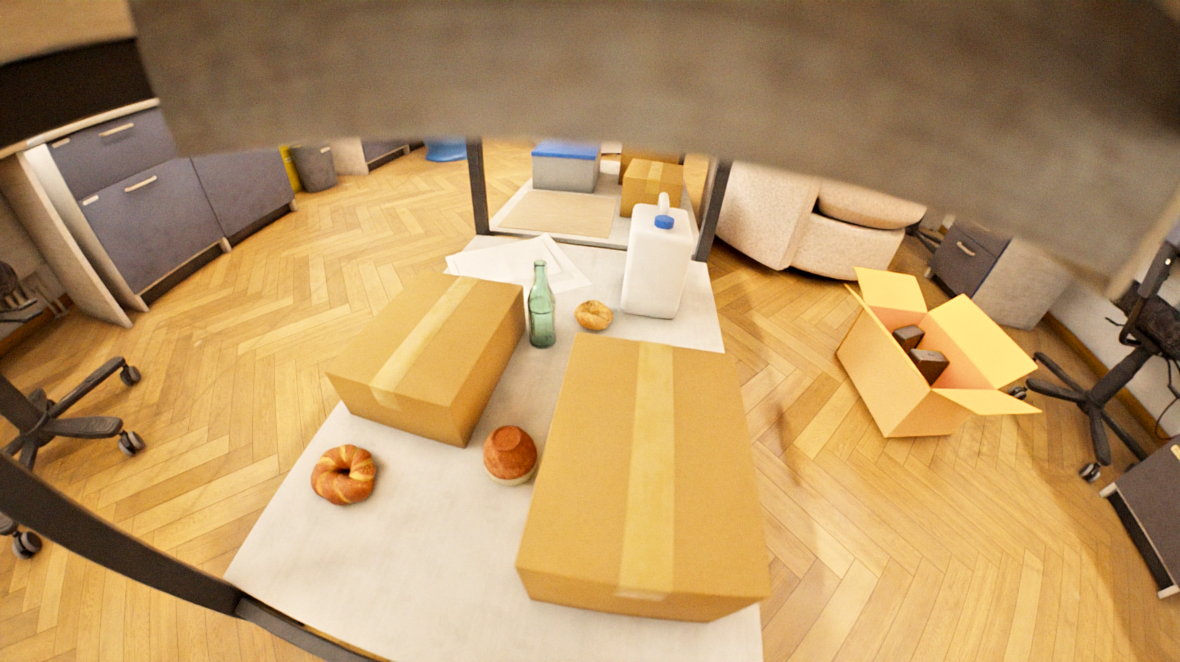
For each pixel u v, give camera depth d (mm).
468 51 100
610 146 115
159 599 422
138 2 81
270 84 108
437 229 1661
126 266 945
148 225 1009
